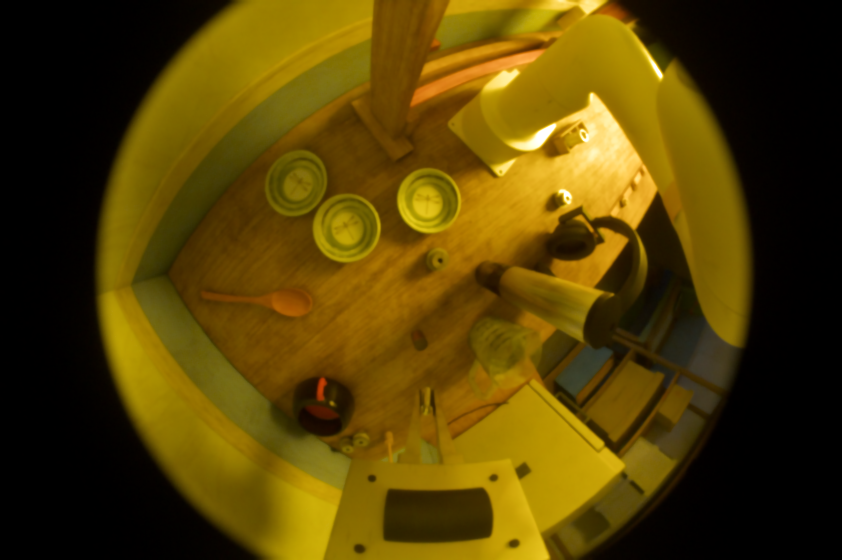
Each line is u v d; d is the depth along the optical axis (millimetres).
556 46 119
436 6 71
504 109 234
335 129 281
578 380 1381
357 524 68
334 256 296
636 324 1584
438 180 316
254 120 189
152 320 174
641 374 994
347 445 354
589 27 76
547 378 1526
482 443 693
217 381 248
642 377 972
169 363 170
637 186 448
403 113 220
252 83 133
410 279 347
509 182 355
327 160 288
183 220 208
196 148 138
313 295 318
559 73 135
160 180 120
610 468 328
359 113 269
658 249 905
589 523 571
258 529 106
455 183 336
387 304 346
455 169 331
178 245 233
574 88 138
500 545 54
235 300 276
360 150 296
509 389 810
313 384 310
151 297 188
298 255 303
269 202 259
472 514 70
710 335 804
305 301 312
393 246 332
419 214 324
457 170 332
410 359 372
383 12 91
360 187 306
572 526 629
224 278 278
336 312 330
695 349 880
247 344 303
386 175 311
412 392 386
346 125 283
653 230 913
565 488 370
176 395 155
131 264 131
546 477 439
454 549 55
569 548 483
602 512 497
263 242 286
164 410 121
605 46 79
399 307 351
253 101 156
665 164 109
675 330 1168
